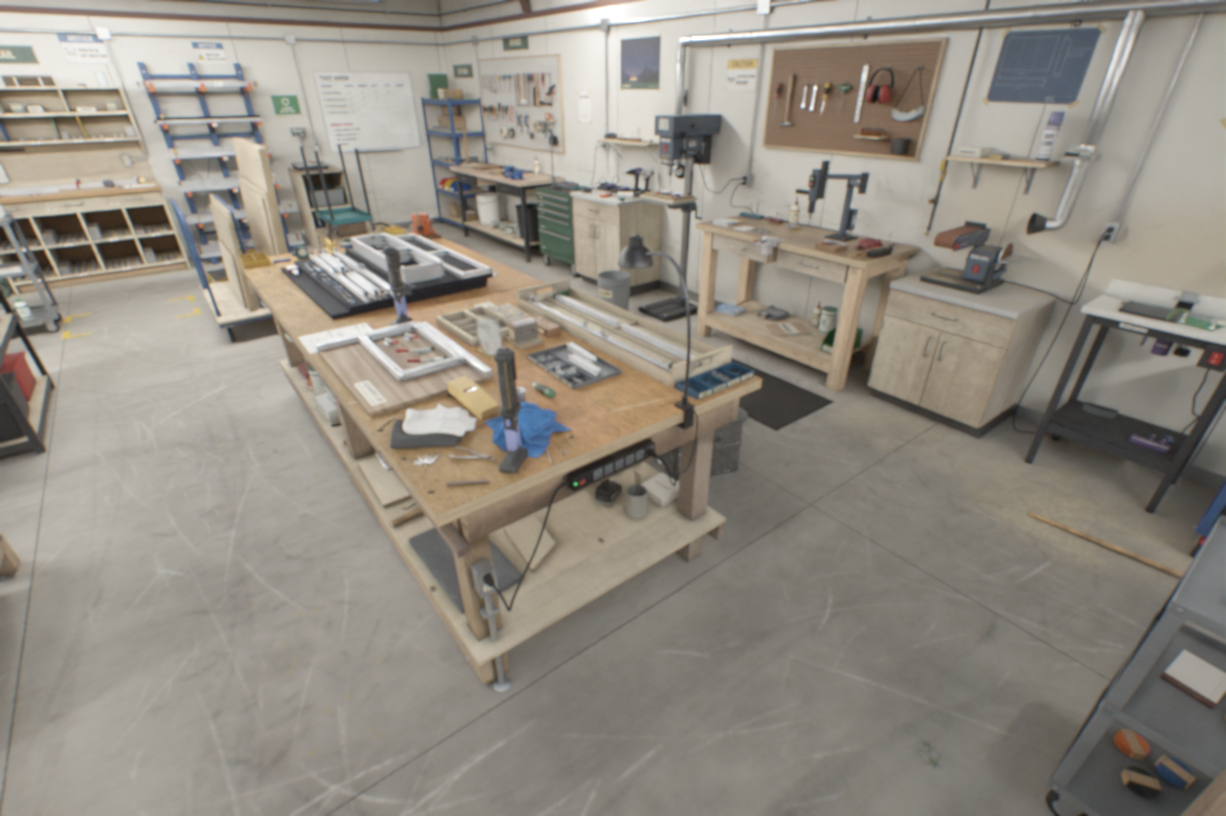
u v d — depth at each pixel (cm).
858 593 238.1
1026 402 355.2
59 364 438.2
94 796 171.4
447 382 203.4
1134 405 313.5
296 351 372.7
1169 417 303.4
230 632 222.6
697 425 188.8
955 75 330.8
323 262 321.1
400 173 817.7
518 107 688.1
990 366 315.5
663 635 220.5
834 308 424.3
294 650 215.4
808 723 189.9
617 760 179.8
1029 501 289.8
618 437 174.6
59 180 612.8
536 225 676.6
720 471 310.6
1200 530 248.8
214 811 167.7
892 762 178.9
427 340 236.9
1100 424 299.7
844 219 388.0
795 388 397.2
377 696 199.0
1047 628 222.5
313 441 341.8
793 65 402.5
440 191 837.7
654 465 318.6
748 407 374.3
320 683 203.5
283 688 201.8
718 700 197.2
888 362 362.1
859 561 254.0
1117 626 223.1
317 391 334.2
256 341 475.8
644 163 553.1
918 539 266.1
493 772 176.9
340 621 227.0
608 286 501.2
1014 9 293.0
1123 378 313.6
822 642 217.4
